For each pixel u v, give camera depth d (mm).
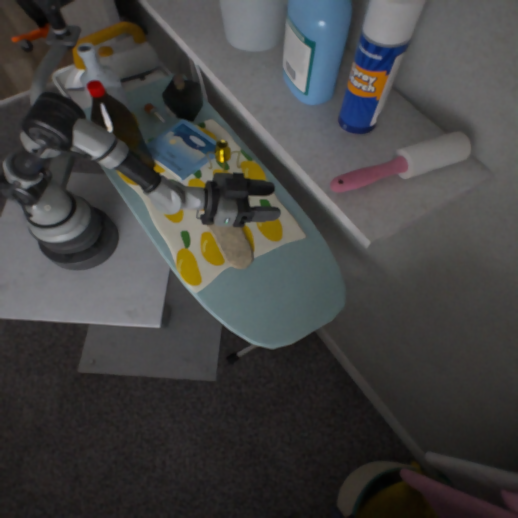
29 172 682
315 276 914
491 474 654
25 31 2559
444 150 490
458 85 496
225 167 1040
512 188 513
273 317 875
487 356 771
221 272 919
